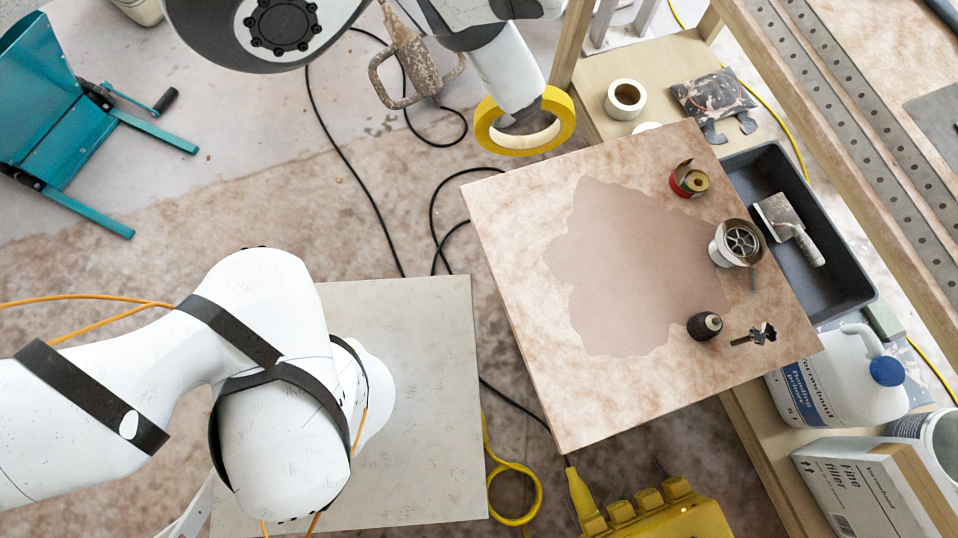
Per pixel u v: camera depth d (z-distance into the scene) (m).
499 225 0.808
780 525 1.234
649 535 1.013
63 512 1.193
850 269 1.179
